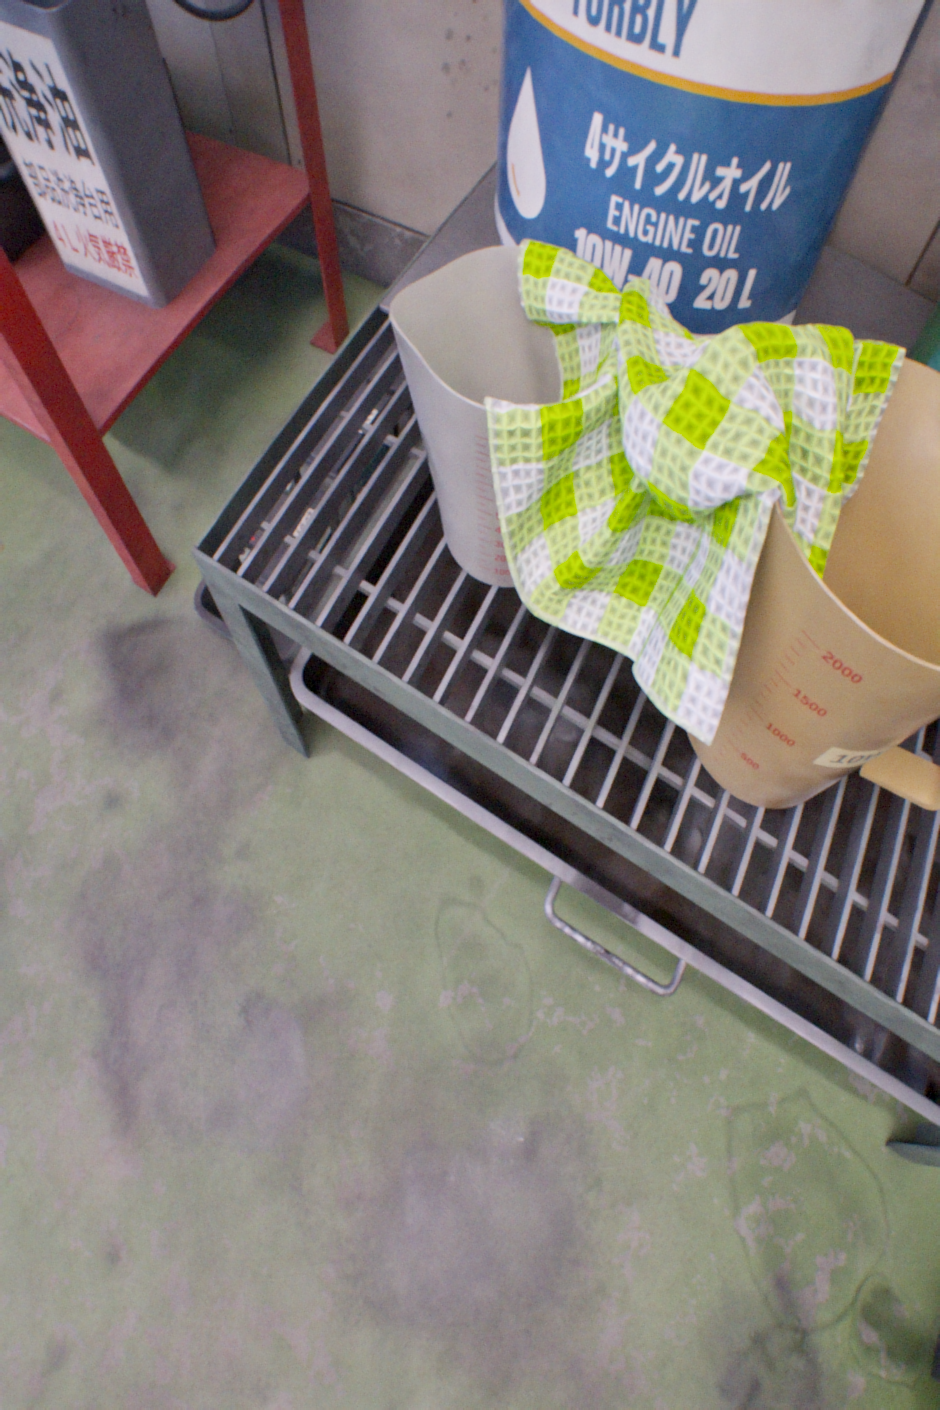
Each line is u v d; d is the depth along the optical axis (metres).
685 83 0.335
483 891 0.699
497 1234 0.592
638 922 0.542
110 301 0.696
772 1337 0.560
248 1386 0.544
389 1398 0.544
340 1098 0.630
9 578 0.823
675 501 0.294
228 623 0.548
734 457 0.264
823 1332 0.560
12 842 0.706
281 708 0.650
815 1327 0.562
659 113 0.352
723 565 0.290
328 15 0.720
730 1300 0.571
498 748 0.426
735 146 0.355
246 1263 0.578
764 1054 0.646
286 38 0.622
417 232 0.900
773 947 0.411
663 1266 0.582
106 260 0.665
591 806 0.414
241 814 0.722
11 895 0.687
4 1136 0.606
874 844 0.607
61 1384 0.538
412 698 0.444
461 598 0.481
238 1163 0.608
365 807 0.727
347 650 0.448
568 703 0.651
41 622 0.800
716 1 0.302
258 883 0.698
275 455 0.518
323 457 0.504
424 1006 0.661
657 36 0.323
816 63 0.320
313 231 0.985
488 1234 0.592
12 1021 0.643
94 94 0.516
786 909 0.587
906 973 0.381
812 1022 0.554
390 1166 0.611
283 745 0.749
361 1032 0.651
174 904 0.689
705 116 0.345
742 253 0.412
